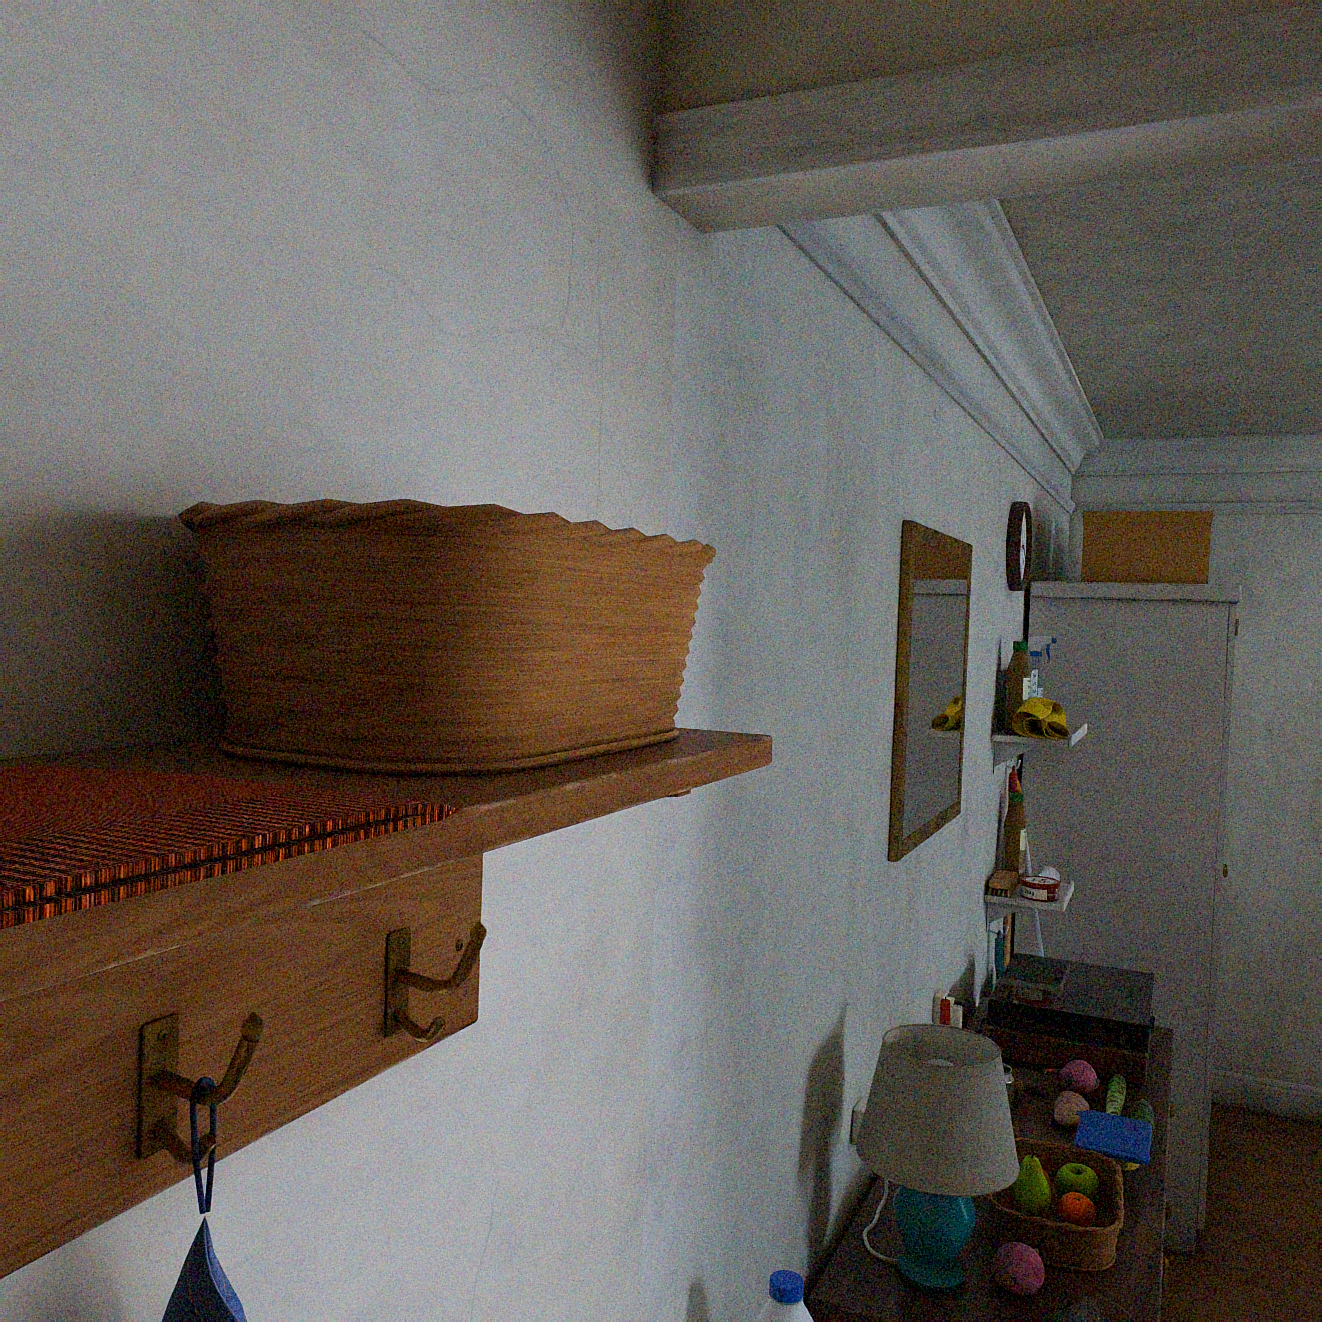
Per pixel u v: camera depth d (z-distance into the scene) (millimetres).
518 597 509
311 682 513
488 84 827
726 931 1343
